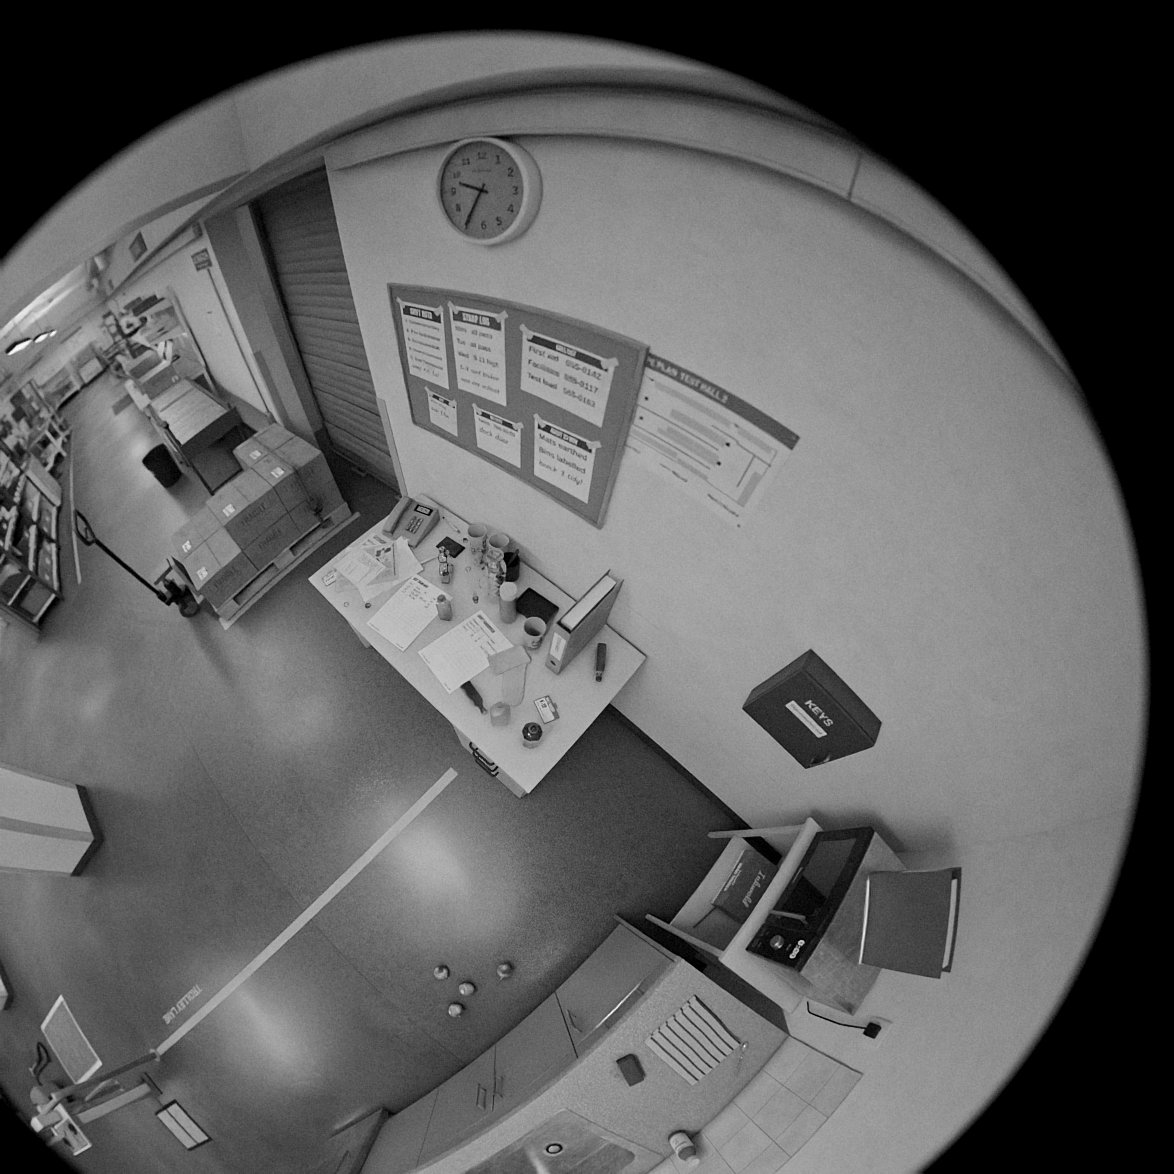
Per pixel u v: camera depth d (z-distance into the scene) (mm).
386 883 1843
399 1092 1375
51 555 2723
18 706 2192
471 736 1383
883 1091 310
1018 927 277
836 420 459
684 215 329
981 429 231
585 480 1061
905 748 753
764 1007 1001
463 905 1805
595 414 853
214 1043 1385
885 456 425
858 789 1004
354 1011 1568
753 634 1013
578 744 2102
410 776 2049
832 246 216
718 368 559
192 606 2385
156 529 2857
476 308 782
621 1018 897
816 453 538
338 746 2108
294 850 1893
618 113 167
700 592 1070
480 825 1955
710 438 696
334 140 361
